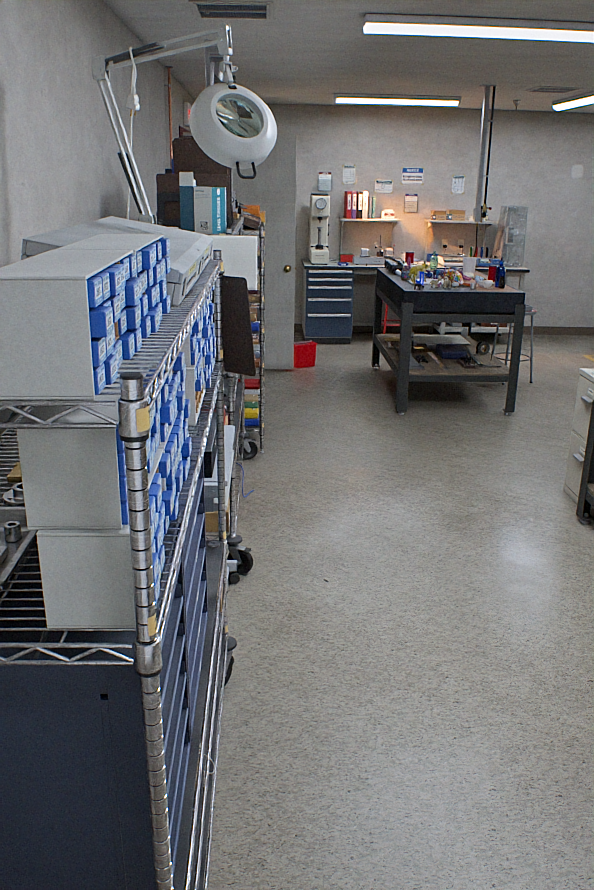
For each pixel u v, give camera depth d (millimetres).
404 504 4305
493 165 8494
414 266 5965
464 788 2283
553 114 8333
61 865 1097
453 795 2256
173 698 1340
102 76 2146
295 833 2116
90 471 903
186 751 1594
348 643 3008
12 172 2238
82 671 986
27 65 2356
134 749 1030
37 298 793
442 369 5941
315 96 7413
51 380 823
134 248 1095
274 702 2659
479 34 3698
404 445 5257
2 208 2158
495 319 5706
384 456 5044
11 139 2223
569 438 5453
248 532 3938
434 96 7118
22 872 1100
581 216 8711
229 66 1952
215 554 2474
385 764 2378
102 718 1011
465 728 2541
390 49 4641
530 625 3142
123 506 924
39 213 2515
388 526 4030
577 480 4328
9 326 801
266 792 2261
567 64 5011
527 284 8951
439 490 4506
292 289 6980
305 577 3503
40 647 929
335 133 8326
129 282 1030
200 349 1846
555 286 8970
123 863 1099
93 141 3287
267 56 4997
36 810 1061
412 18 3633
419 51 4688
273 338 7130
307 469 4799
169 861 1060
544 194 8616
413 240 8739
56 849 1086
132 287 1009
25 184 2363
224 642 2638
